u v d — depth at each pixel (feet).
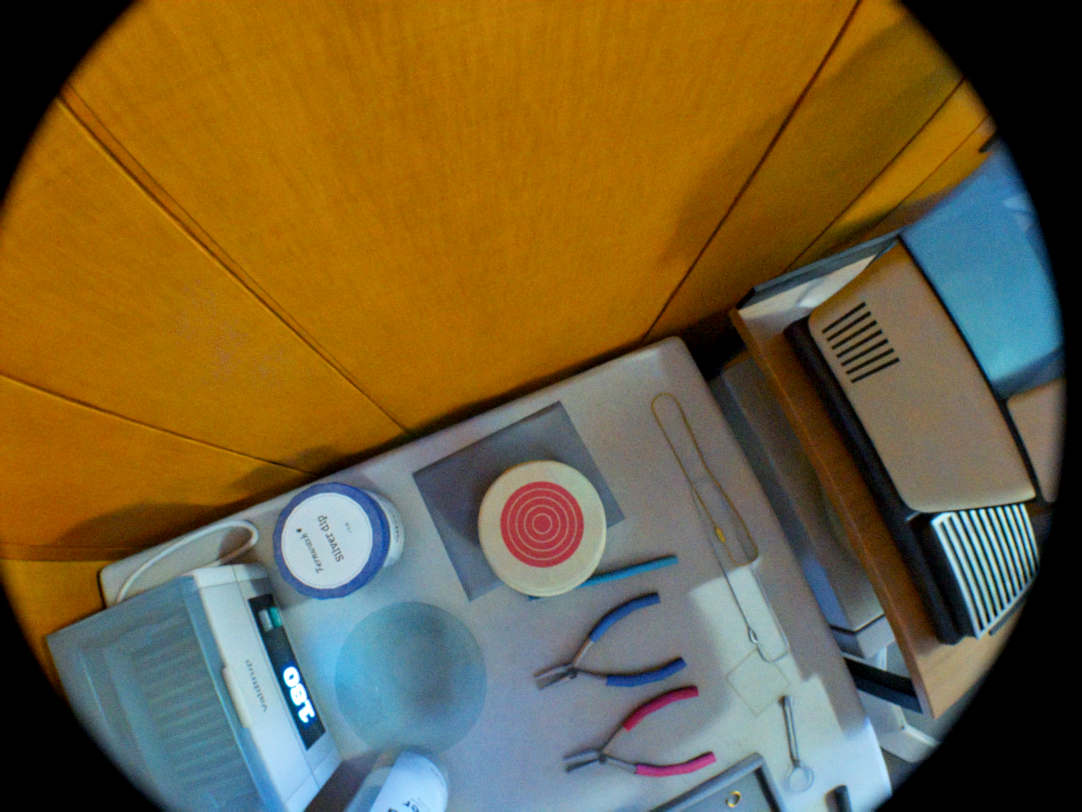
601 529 1.216
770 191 0.907
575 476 1.253
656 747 1.179
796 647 1.246
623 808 1.135
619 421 1.424
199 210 0.432
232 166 0.406
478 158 0.530
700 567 1.310
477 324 0.940
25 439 0.619
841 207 1.151
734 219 0.967
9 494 0.733
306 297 0.636
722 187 0.818
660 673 1.210
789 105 0.654
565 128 0.539
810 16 0.491
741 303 1.279
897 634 1.100
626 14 0.419
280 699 1.043
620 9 0.412
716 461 1.392
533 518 1.223
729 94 0.585
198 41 0.294
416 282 0.715
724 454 1.398
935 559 1.017
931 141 0.963
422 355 0.970
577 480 1.250
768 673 1.228
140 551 1.466
